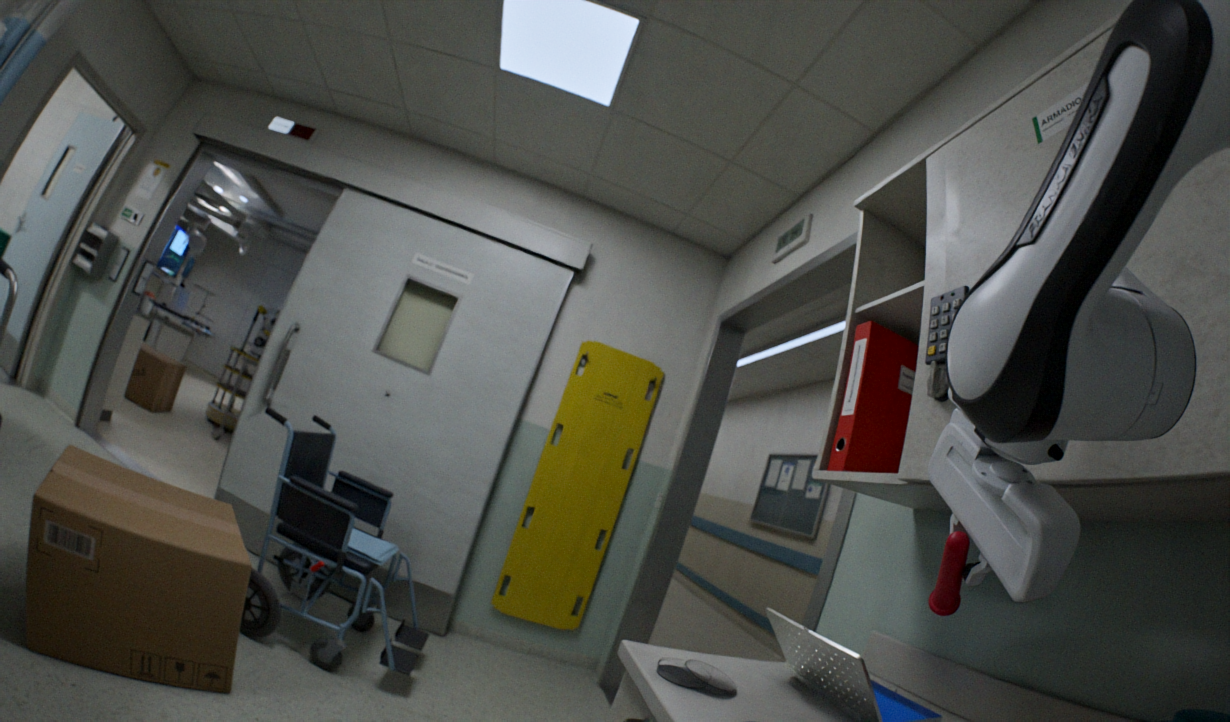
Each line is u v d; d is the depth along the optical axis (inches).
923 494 26.66
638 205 109.68
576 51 68.39
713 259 118.83
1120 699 11.74
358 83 88.59
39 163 71.79
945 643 26.37
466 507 91.15
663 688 21.98
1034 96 20.44
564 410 101.67
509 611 89.94
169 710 25.94
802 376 188.04
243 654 44.82
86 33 46.86
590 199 113.37
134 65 67.73
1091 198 5.28
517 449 98.94
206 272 284.39
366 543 67.19
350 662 58.73
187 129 90.63
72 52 45.66
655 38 61.98
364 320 93.19
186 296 222.22
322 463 73.21
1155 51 3.23
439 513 89.55
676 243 117.23
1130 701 11.06
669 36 60.87
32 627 17.01
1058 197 6.09
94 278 76.79
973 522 13.14
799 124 69.23
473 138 101.24
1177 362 5.80
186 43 77.05
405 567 85.42
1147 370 6.07
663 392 108.96
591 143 92.14
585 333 107.36
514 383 98.52
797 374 187.75
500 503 95.80
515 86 80.73
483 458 93.99
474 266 101.20
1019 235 7.31
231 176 200.14
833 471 32.39
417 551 86.78
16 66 26.29
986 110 25.06
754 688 24.48
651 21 59.02
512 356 99.50
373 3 64.20
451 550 88.55
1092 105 4.95
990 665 21.75
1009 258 7.70
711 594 198.46
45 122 73.13
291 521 56.68
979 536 12.62
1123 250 5.03
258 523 78.69
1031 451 10.65
